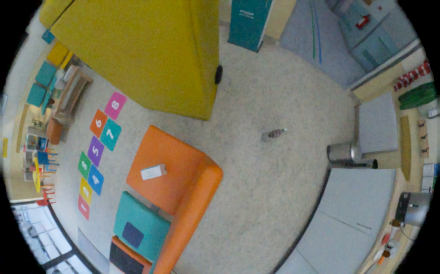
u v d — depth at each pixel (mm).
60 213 856
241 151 1141
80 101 1267
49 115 1141
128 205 632
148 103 1018
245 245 963
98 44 288
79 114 1223
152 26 251
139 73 530
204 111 932
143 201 1041
